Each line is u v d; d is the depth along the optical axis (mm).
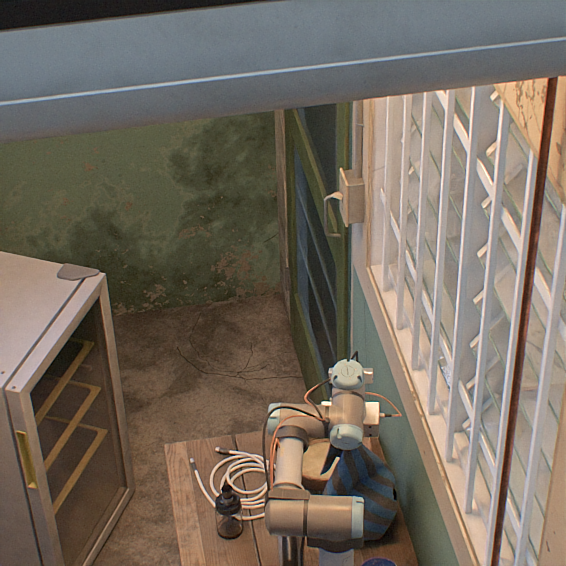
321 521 2329
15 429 3218
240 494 2952
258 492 2956
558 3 1033
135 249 4504
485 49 931
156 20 990
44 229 4390
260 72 916
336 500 2346
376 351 3004
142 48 997
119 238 4464
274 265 4649
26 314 3348
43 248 4437
